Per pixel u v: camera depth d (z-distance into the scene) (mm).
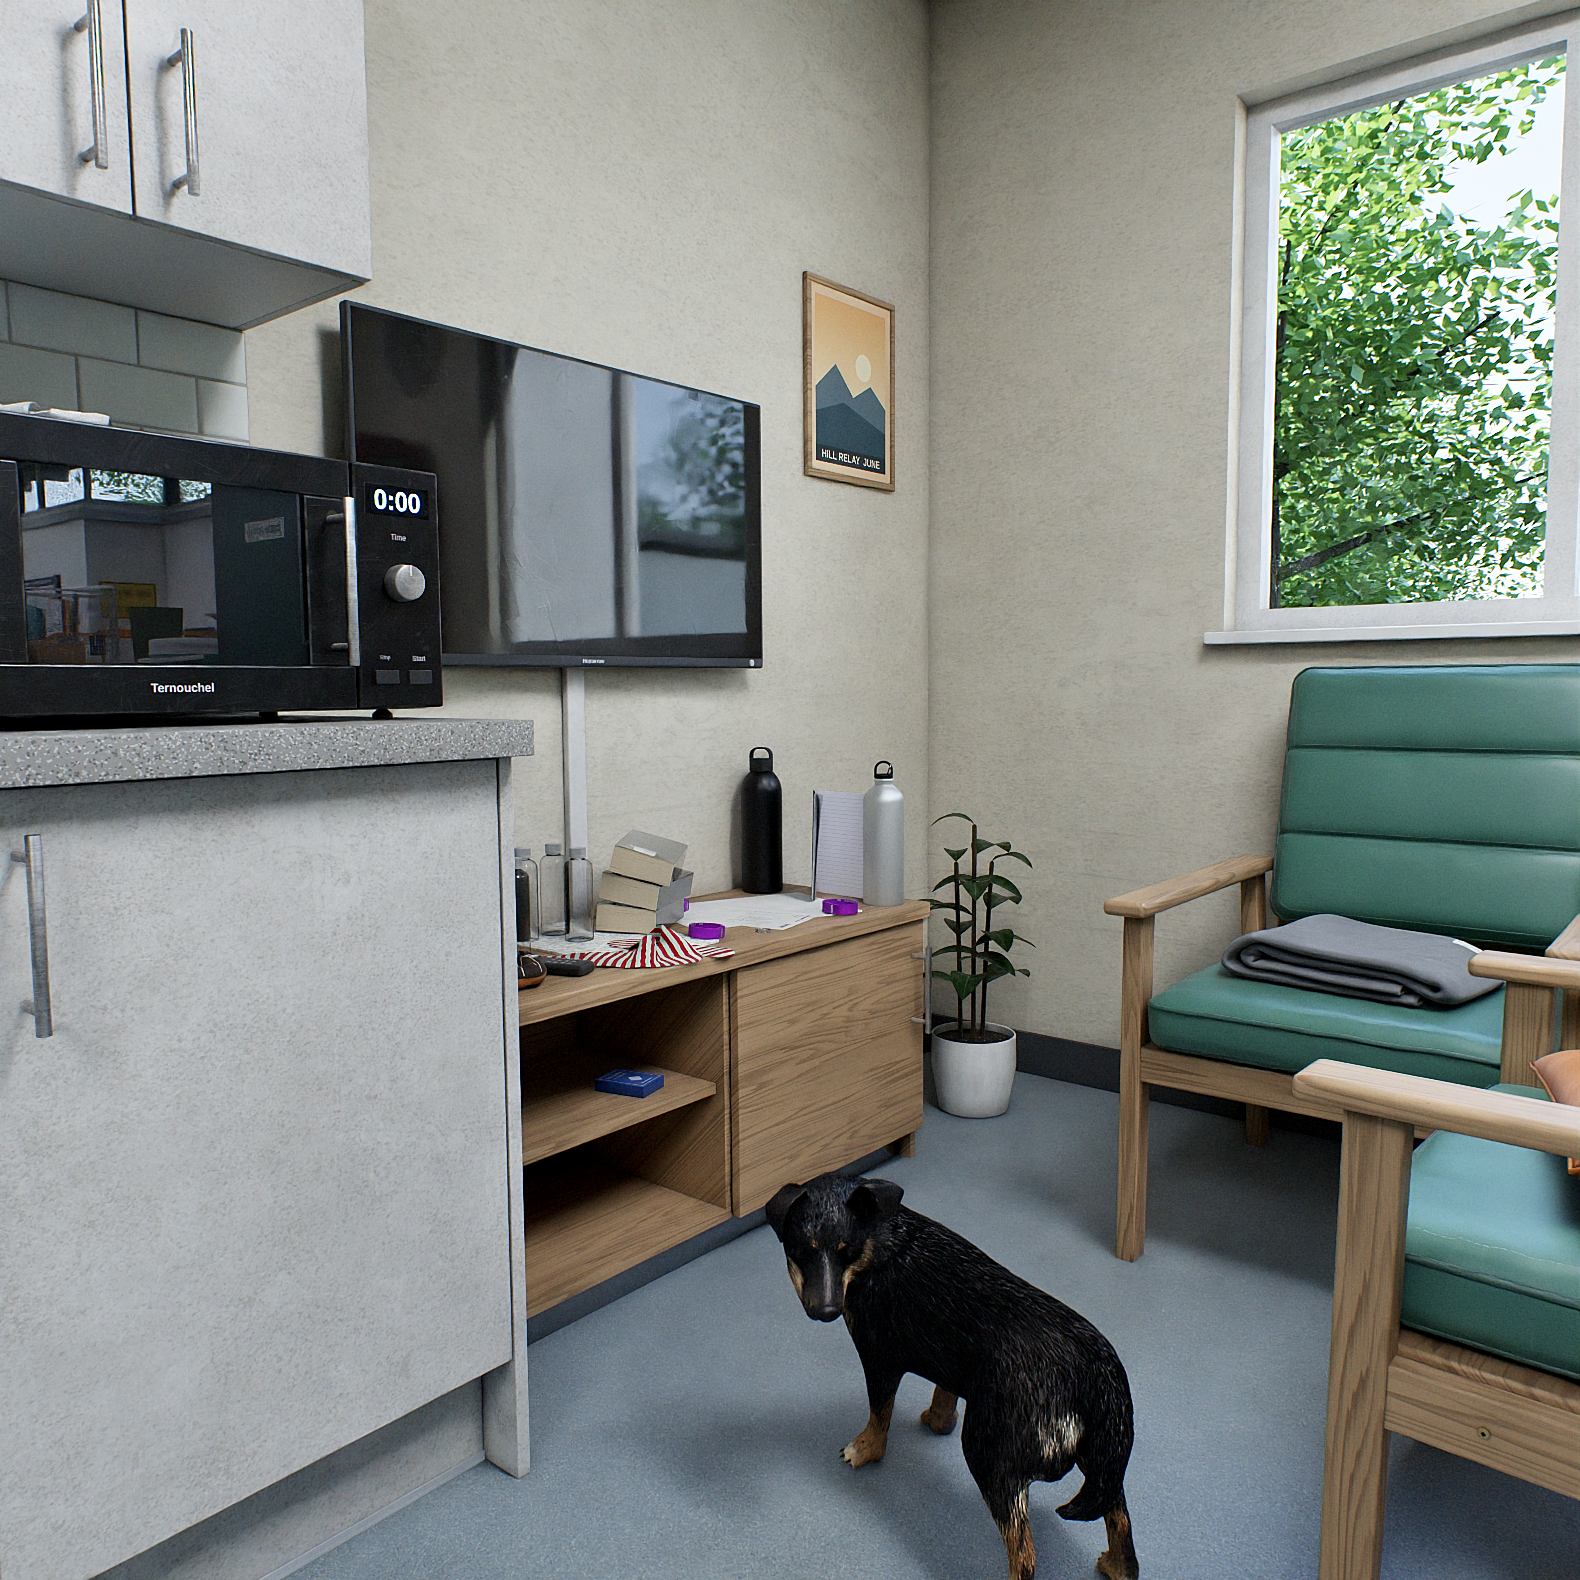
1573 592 2290
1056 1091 2874
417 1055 1347
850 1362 1734
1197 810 2704
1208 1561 1337
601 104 2226
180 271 1494
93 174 1286
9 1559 1059
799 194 2656
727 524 2435
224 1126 1185
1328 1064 1126
